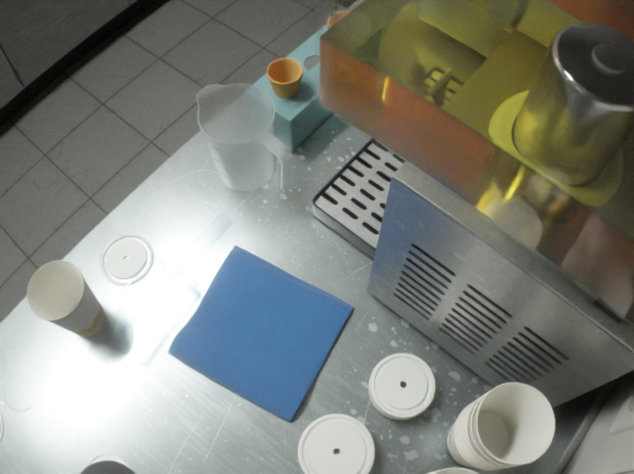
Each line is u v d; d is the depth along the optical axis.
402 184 0.494
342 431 0.660
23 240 1.793
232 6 2.268
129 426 0.686
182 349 0.710
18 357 0.720
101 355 0.725
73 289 0.726
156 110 2.024
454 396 0.707
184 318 0.749
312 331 0.736
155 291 0.765
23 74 1.856
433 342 0.738
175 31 2.205
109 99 2.051
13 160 1.935
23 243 1.788
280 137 0.851
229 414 0.696
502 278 0.493
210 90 2.063
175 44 2.172
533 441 0.527
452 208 0.481
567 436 0.609
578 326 0.460
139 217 0.814
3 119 1.996
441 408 0.700
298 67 0.792
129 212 0.818
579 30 0.375
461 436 0.555
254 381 0.697
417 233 0.541
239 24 2.218
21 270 1.745
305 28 2.207
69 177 1.900
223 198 0.828
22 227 1.814
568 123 0.381
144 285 0.769
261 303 0.753
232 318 0.743
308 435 0.662
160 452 0.673
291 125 0.803
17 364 0.716
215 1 2.284
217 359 0.707
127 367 0.719
